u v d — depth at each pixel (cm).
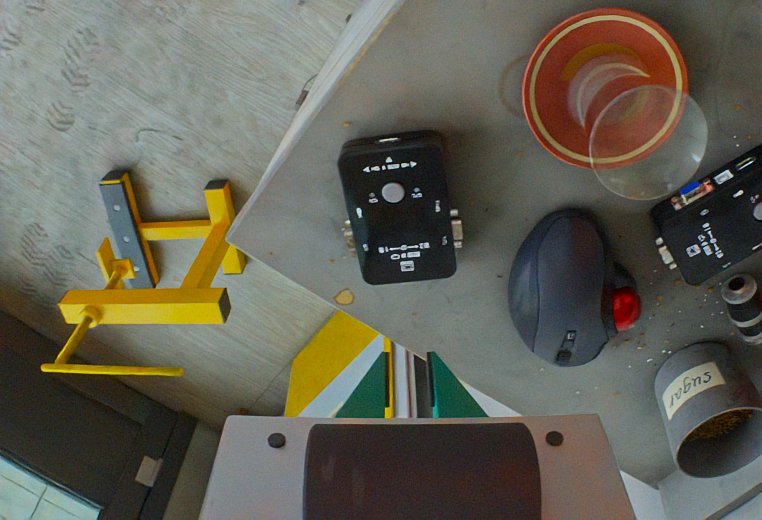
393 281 42.9
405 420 21.2
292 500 18.0
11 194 147.0
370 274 42.6
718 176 39.1
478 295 46.5
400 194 39.0
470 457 17.1
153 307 118.9
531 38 35.9
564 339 43.2
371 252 41.5
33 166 142.3
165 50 126.0
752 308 42.5
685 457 46.7
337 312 162.0
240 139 137.1
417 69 37.4
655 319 47.1
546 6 34.8
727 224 38.8
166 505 160.0
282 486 18.5
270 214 43.5
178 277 158.8
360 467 16.9
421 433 18.0
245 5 120.4
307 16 121.5
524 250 42.5
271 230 44.2
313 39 124.1
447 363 50.3
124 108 133.5
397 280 42.9
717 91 36.8
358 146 38.6
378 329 48.7
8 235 154.1
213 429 190.1
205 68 128.1
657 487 59.0
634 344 48.5
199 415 187.8
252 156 139.3
